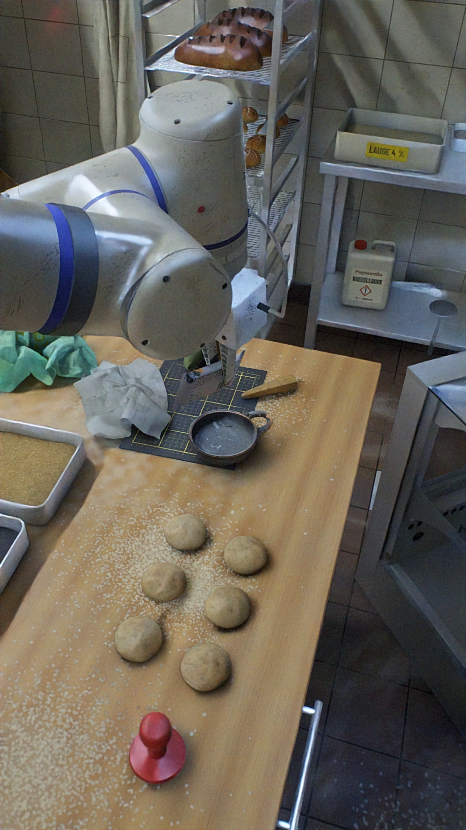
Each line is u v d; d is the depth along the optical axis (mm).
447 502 1927
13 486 1163
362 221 3003
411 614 1883
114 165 655
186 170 664
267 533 1139
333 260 3081
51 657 963
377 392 2844
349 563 2196
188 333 576
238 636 997
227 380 957
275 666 964
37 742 876
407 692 1883
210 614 1002
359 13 2507
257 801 833
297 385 1403
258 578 1073
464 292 3073
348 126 2518
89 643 981
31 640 982
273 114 2160
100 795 832
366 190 2911
